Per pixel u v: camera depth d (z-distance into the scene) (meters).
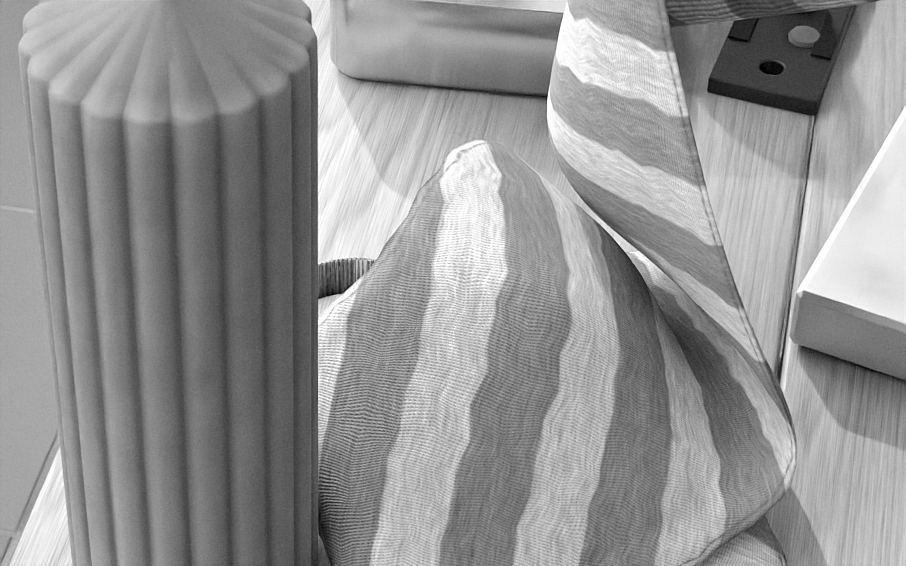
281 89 0.423
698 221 0.507
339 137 0.637
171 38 0.422
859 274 0.579
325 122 0.642
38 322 1.757
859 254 0.585
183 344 0.449
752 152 0.638
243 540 0.486
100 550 0.492
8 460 1.660
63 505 0.543
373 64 0.648
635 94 0.501
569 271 0.533
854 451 0.562
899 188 0.602
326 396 0.522
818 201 0.625
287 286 0.452
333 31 0.647
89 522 0.489
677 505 0.526
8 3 2.027
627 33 0.492
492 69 0.645
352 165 0.630
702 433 0.539
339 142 0.636
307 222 0.451
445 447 0.515
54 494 0.545
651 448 0.527
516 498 0.517
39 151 0.434
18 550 0.534
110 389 0.459
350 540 0.512
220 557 0.486
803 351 0.585
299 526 0.499
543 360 0.519
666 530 0.524
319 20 0.673
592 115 0.520
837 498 0.552
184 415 0.461
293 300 0.459
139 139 0.418
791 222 0.619
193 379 0.454
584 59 0.512
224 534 0.483
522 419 0.518
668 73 0.488
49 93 0.422
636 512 0.524
